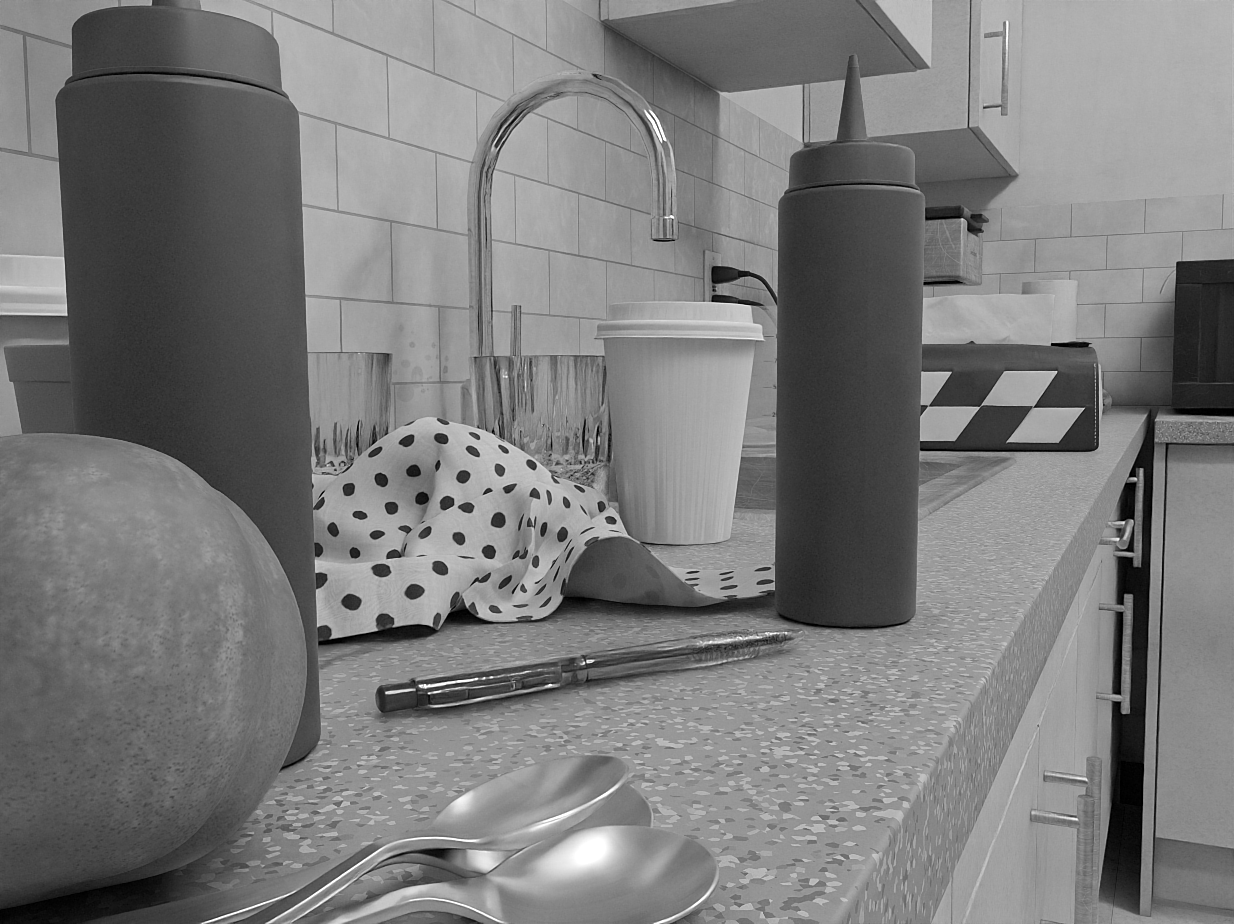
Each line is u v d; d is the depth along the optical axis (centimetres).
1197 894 213.3
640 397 60.3
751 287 200.7
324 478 56.6
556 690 33.7
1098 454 122.7
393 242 109.0
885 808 24.5
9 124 73.0
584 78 102.3
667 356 59.3
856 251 40.2
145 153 24.6
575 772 22.7
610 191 150.1
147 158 24.6
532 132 131.7
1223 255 248.9
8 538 16.9
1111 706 210.9
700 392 59.7
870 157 40.3
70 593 16.9
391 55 107.9
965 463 111.2
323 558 51.7
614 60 150.0
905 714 31.1
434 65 114.1
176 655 17.6
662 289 166.1
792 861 21.9
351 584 40.4
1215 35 246.5
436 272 115.5
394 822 23.9
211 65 25.2
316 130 98.9
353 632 39.4
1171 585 205.2
